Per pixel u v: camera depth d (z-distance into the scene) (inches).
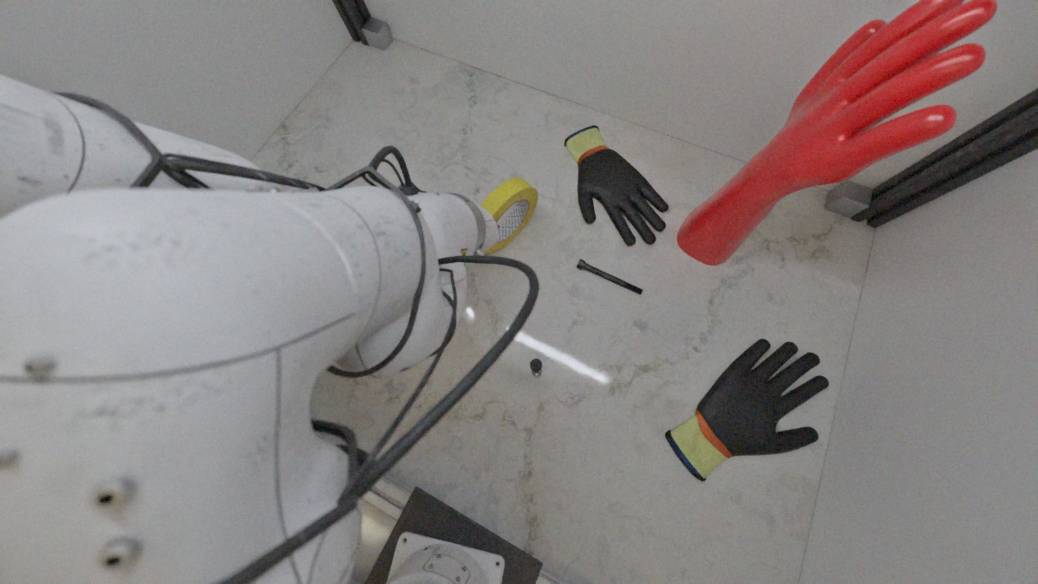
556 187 23.65
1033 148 14.88
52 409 2.78
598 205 23.10
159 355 3.01
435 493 18.20
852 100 12.04
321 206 5.66
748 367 18.99
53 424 2.79
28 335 2.75
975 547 11.31
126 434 2.93
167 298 3.09
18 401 2.74
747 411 18.07
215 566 3.49
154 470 3.05
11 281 2.78
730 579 16.61
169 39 18.86
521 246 22.39
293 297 4.04
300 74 25.94
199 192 4.15
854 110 11.52
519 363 20.10
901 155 18.90
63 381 2.78
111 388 2.87
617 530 17.39
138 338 2.95
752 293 20.86
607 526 17.46
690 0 17.03
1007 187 15.33
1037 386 11.58
